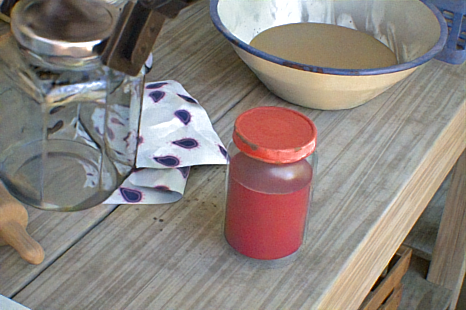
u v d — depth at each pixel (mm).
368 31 1091
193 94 1013
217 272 775
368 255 853
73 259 776
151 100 948
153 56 1078
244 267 783
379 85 947
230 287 761
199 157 882
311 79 926
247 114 758
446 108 1026
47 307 727
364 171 913
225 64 1074
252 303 747
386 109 1015
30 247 740
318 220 843
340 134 966
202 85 1030
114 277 761
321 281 775
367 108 1014
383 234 881
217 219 834
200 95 1012
